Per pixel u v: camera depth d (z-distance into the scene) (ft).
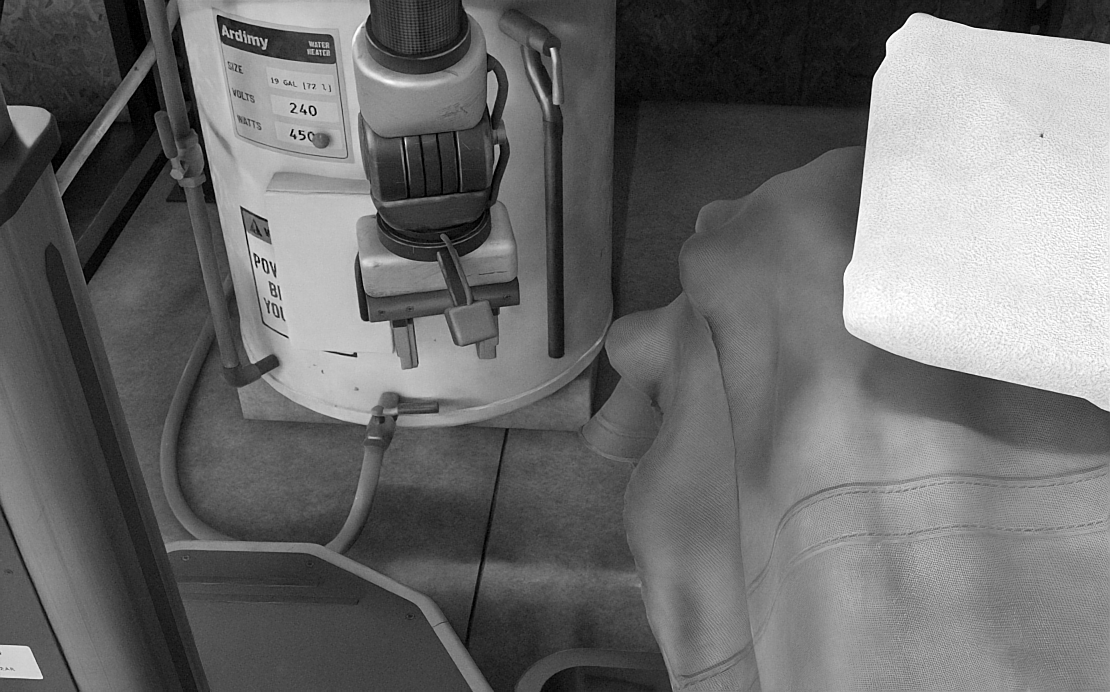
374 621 4.023
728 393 2.986
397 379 5.310
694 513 3.085
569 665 3.163
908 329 2.461
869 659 2.290
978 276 2.506
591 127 5.033
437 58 2.303
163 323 6.657
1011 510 2.556
